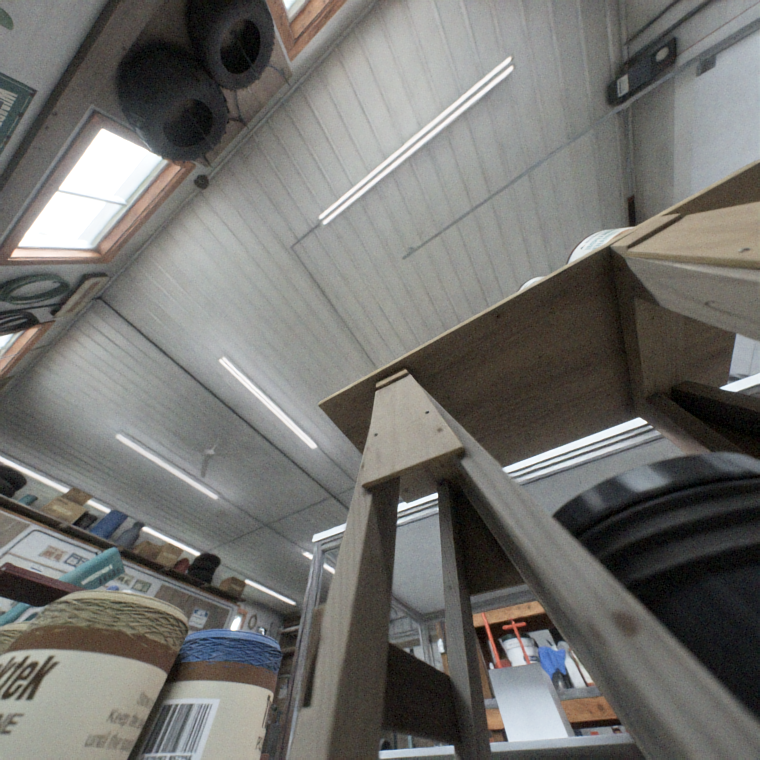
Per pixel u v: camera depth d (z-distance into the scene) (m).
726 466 0.251
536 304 0.519
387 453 0.384
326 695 0.203
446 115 2.366
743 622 0.185
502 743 0.528
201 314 3.383
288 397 4.103
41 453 4.685
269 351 3.682
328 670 0.216
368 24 2.121
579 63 2.253
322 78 2.268
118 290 3.207
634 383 0.611
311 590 0.990
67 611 0.368
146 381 3.905
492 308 0.525
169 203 2.582
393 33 2.148
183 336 3.542
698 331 0.556
